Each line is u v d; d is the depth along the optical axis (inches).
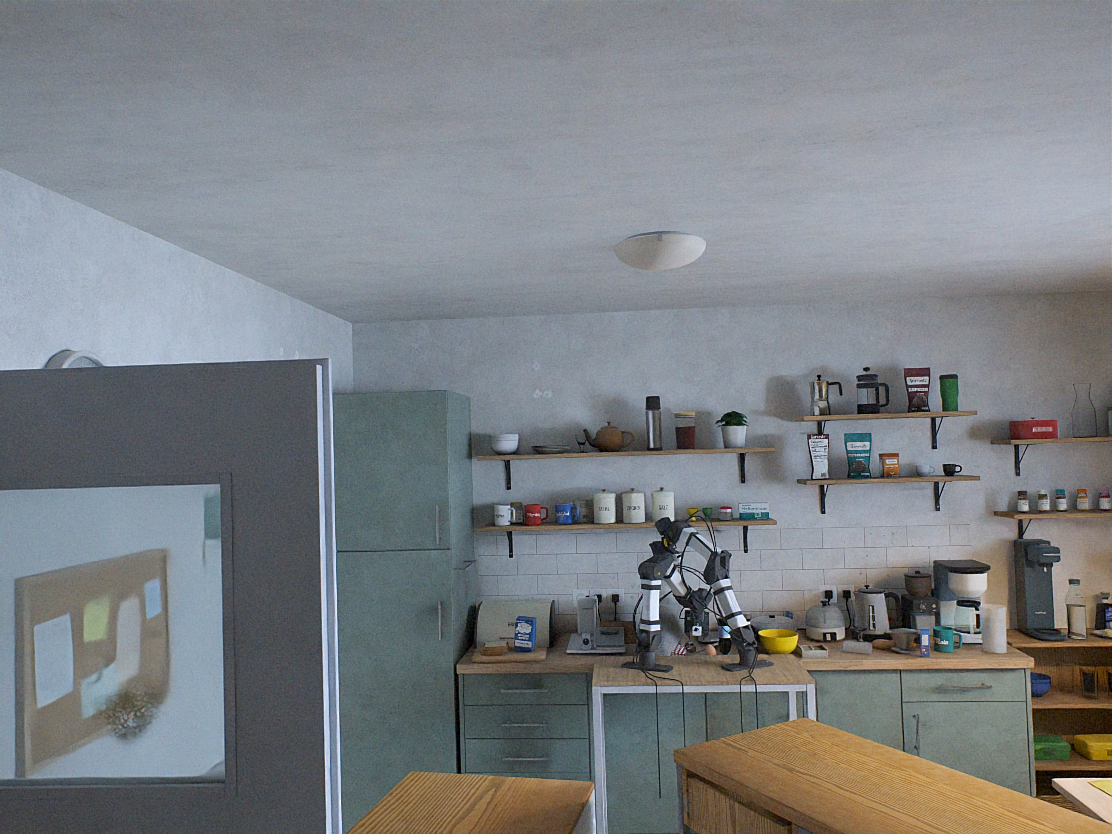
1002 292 158.33
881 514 161.76
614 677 126.66
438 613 145.69
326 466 56.52
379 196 87.38
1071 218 105.16
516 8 50.99
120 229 93.33
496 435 160.94
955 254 123.92
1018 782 137.21
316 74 58.98
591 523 160.56
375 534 147.02
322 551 55.66
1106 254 127.21
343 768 146.16
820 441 157.67
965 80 63.33
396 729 145.64
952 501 160.78
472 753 144.46
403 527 146.66
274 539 55.48
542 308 160.22
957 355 161.56
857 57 58.96
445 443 146.54
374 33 53.49
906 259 126.33
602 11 51.66
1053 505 159.29
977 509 160.37
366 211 92.63
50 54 54.91
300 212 92.23
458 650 149.48
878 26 54.62
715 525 155.59
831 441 162.94
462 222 98.29
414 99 63.66
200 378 56.06
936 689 138.69
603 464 166.31
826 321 163.74
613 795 142.33
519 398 168.07
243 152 73.59
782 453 163.61
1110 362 159.28
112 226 91.88
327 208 91.05
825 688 140.11
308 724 54.98
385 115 66.51
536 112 66.84
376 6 50.27
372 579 146.81
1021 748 137.34
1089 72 62.60
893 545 161.17
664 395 165.79
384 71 58.85
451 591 145.68
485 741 144.34
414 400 147.22
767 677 124.10
